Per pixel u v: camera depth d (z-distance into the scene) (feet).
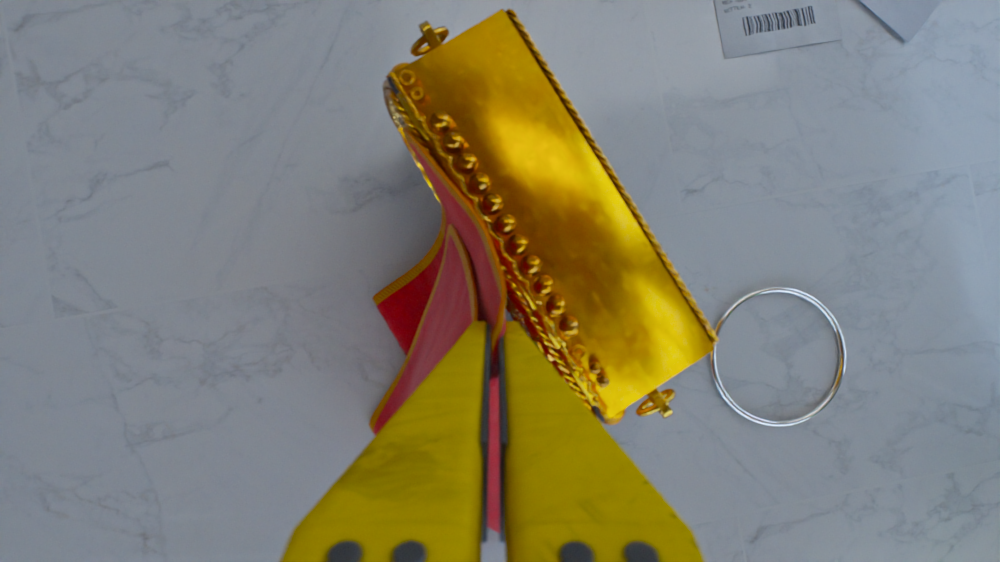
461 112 0.592
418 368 0.844
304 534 0.269
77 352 0.944
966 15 1.051
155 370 0.950
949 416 1.028
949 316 1.033
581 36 1.008
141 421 0.947
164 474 0.947
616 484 0.303
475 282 0.677
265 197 0.968
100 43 0.959
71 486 0.938
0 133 0.946
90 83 0.957
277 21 0.978
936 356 1.030
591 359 0.593
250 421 0.957
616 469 0.316
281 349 0.963
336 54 0.982
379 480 0.305
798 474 1.009
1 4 0.952
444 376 0.422
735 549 0.999
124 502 0.942
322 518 0.277
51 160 0.950
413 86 0.589
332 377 0.967
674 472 0.997
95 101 0.956
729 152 1.018
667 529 0.272
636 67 1.012
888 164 1.034
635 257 0.598
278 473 0.957
